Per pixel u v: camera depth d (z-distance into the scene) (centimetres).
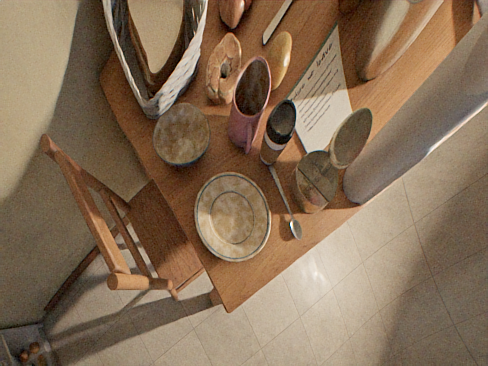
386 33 37.8
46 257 89.8
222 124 44.7
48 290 115.1
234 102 35.9
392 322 112.0
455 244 103.3
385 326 113.0
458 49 31.1
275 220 48.0
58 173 57.8
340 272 111.7
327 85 41.0
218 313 125.3
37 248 79.3
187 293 125.3
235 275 51.7
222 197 48.2
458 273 105.3
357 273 110.1
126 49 43.1
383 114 41.4
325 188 40.5
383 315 112.0
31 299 106.4
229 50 39.8
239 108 41.5
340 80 40.8
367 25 39.4
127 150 70.3
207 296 124.4
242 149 45.4
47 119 45.5
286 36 37.3
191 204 49.7
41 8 38.1
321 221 46.2
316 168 40.2
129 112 46.2
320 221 46.3
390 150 35.1
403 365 115.7
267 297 120.6
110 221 107.7
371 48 39.0
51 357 137.2
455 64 30.6
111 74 45.2
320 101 41.4
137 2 38.4
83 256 117.1
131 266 125.8
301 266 114.9
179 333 129.6
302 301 118.4
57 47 40.6
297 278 116.5
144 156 48.3
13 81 40.2
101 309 132.0
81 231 96.0
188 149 46.4
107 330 133.9
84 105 47.9
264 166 45.6
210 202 48.4
